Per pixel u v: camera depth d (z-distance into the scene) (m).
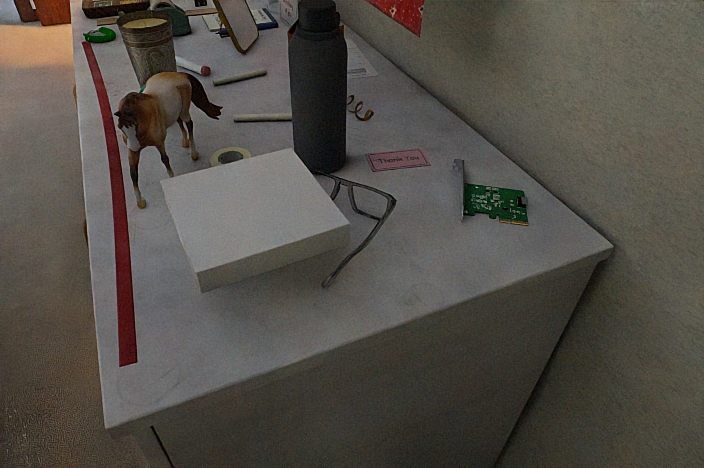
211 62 0.953
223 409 0.479
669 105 0.499
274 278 0.537
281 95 0.855
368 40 1.079
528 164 0.717
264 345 0.473
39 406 1.378
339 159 0.676
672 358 0.575
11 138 2.419
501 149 0.764
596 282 0.655
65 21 3.568
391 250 0.573
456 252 0.572
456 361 0.626
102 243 0.573
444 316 0.522
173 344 0.471
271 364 0.457
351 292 0.524
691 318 0.539
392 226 0.604
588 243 0.587
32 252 1.832
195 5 1.191
